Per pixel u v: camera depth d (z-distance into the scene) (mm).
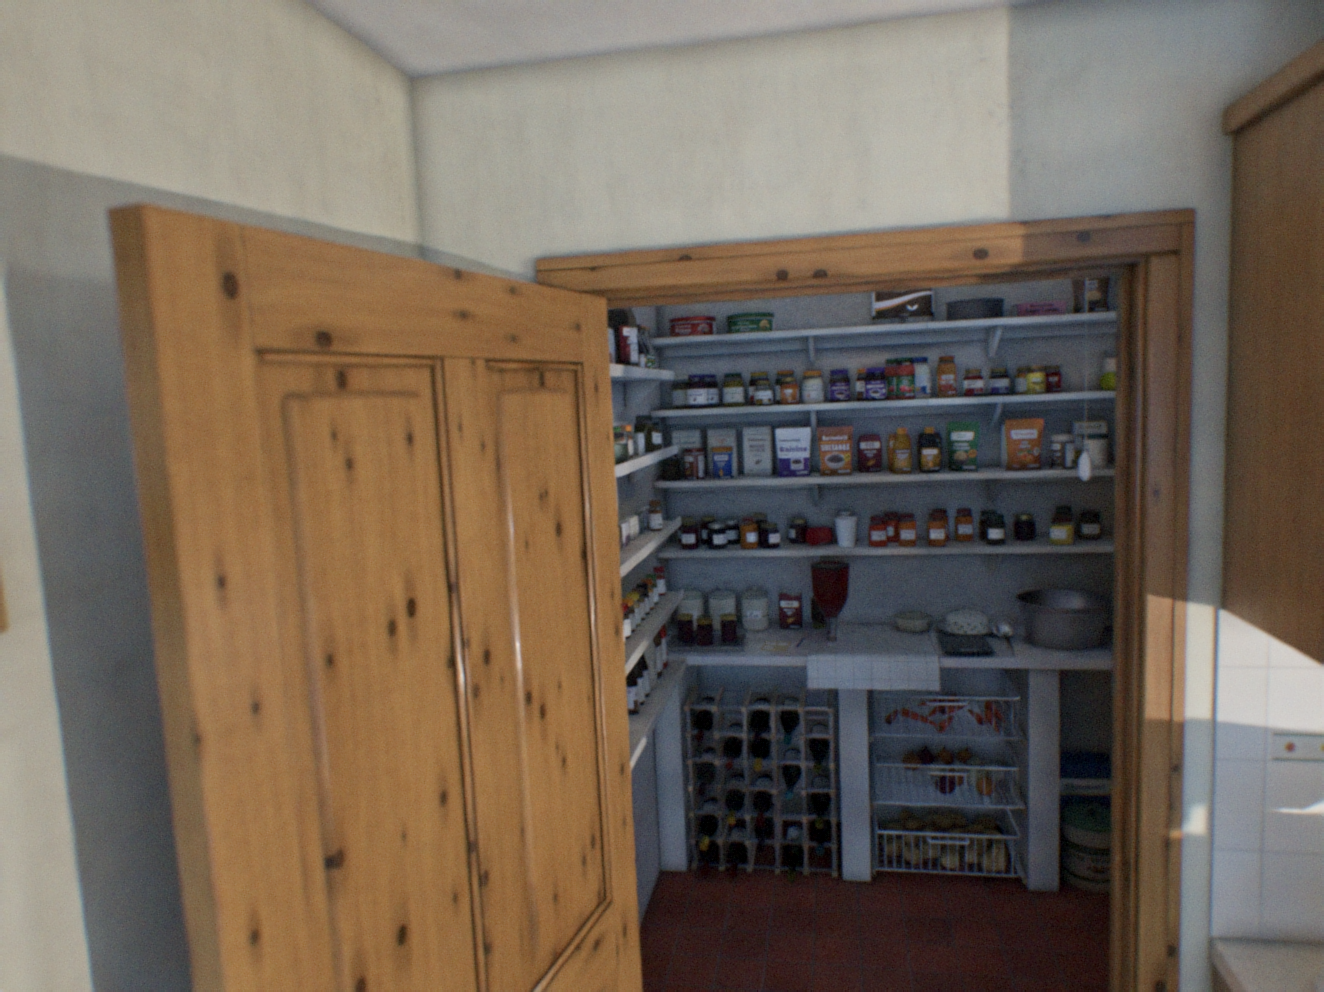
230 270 783
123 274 718
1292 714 1418
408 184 1550
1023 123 1394
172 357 729
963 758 3592
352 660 936
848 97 1436
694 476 3556
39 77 827
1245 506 1331
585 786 1453
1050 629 3232
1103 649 3212
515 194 1553
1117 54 1359
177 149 1001
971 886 3310
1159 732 1449
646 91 1492
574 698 1417
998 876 3369
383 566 983
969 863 3469
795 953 2963
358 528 945
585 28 1388
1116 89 1365
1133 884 1501
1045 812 3223
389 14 1307
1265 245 1251
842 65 1432
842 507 3691
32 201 817
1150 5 1343
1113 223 1370
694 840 3502
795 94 1450
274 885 829
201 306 755
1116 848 1540
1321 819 1429
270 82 1171
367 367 971
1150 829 1470
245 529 798
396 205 1505
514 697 1260
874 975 2834
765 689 3603
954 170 1420
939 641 3346
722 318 3688
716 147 1482
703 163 1489
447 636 1109
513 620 1251
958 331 3507
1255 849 1452
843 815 3360
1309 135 1130
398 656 1007
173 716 759
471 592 1137
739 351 3671
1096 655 3146
